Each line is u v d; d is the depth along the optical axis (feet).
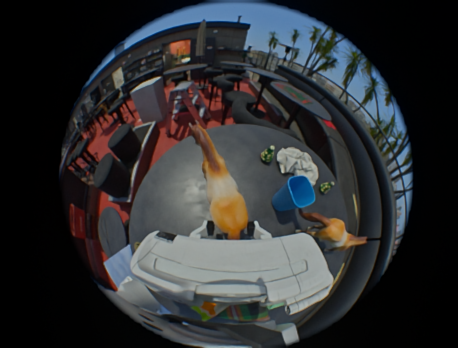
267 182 0.982
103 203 2.599
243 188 0.924
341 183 2.081
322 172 1.173
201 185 0.882
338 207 0.973
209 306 0.378
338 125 3.665
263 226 0.801
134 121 5.380
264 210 0.862
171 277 0.164
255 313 0.330
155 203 0.743
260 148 1.157
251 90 9.216
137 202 0.705
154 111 4.640
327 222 0.503
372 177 1.658
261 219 0.825
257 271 0.226
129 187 2.722
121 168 2.326
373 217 1.129
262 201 0.895
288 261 0.240
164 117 5.590
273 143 1.230
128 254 0.583
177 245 0.286
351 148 2.908
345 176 2.234
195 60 7.276
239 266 0.239
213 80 4.291
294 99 2.314
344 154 2.810
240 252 0.291
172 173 0.887
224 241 0.338
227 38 5.562
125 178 2.510
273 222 0.824
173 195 0.805
